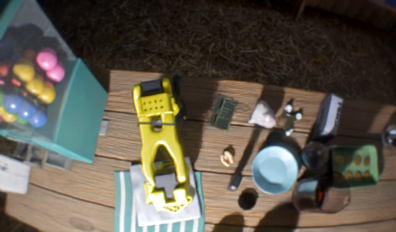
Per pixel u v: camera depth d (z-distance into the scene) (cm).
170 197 34.8
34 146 46.2
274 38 180.4
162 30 184.8
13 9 25.2
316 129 60.0
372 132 61.5
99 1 200.9
